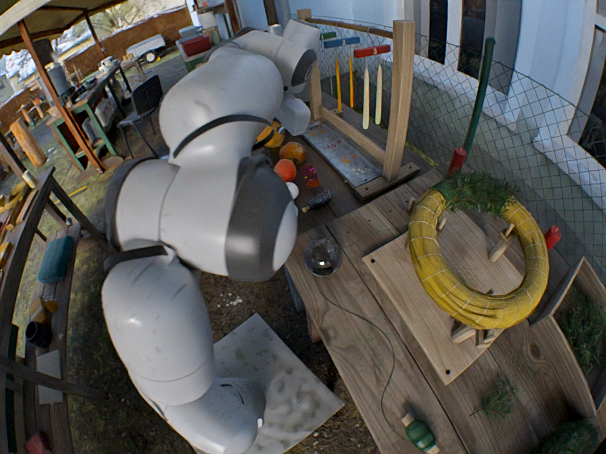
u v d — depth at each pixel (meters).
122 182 0.238
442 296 0.270
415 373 0.313
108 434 0.799
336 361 0.373
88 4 2.917
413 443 0.214
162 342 0.176
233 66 0.237
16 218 0.999
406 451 0.215
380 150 0.766
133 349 0.173
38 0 1.257
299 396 0.529
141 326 0.167
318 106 1.055
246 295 1.353
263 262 0.199
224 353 0.657
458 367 0.280
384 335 0.382
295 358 0.611
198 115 0.207
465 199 0.363
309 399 0.517
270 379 0.579
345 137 0.995
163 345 0.177
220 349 0.668
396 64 0.497
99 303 1.458
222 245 0.200
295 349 1.082
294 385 0.554
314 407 0.497
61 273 1.258
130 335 0.168
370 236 0.542
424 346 0.333
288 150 0.912
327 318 0.436
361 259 0.507
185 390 0.210
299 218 0.753
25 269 1.834
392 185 0.749
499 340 0.283
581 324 0.165
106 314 0.177
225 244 0.195
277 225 0.200
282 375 0.582
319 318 0.440
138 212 0.220
